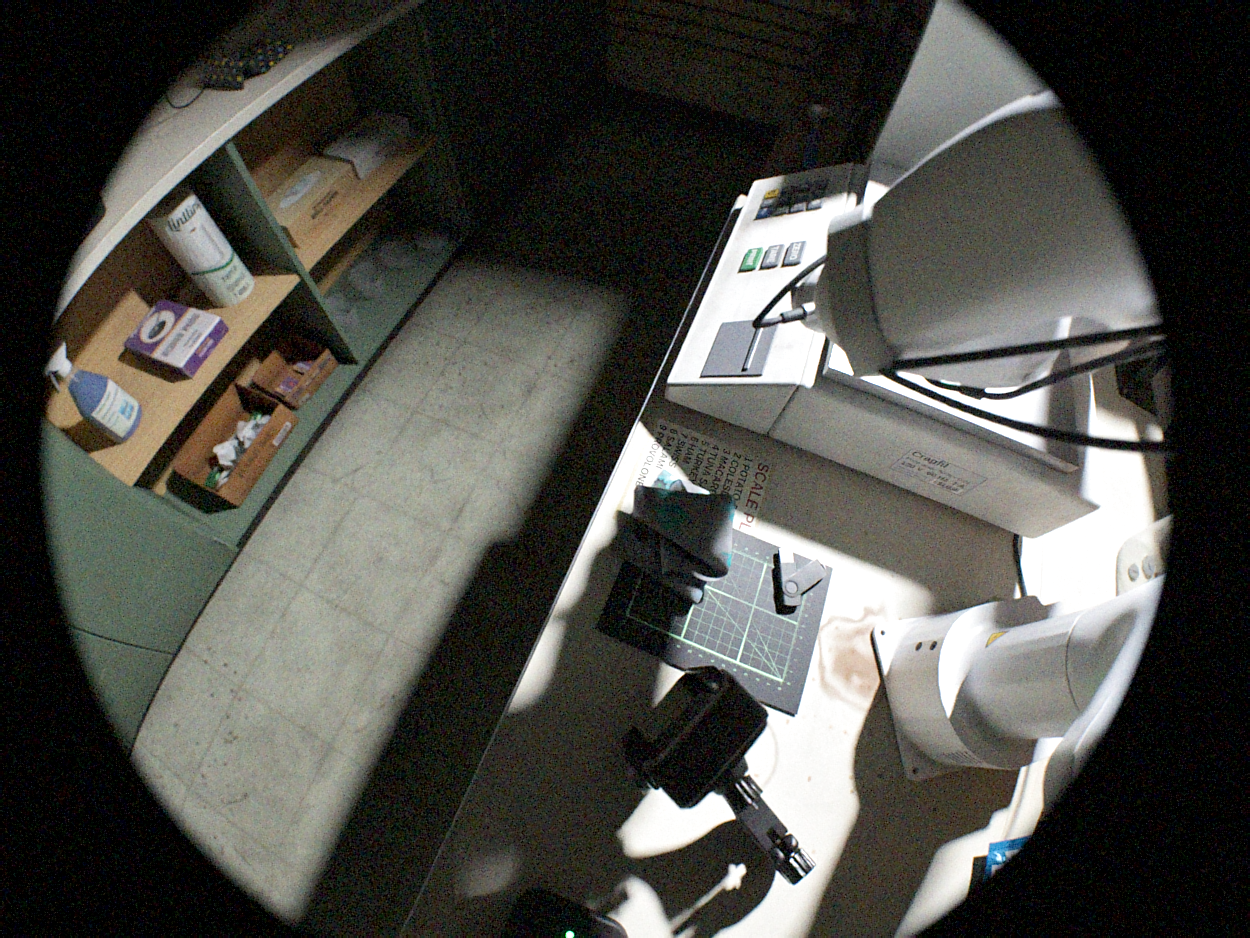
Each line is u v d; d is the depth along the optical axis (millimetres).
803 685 397
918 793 361
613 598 425
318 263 1549
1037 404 387
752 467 488
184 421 1281
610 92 2351
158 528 977
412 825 1067
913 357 203
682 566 410
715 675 317
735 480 481
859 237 201
